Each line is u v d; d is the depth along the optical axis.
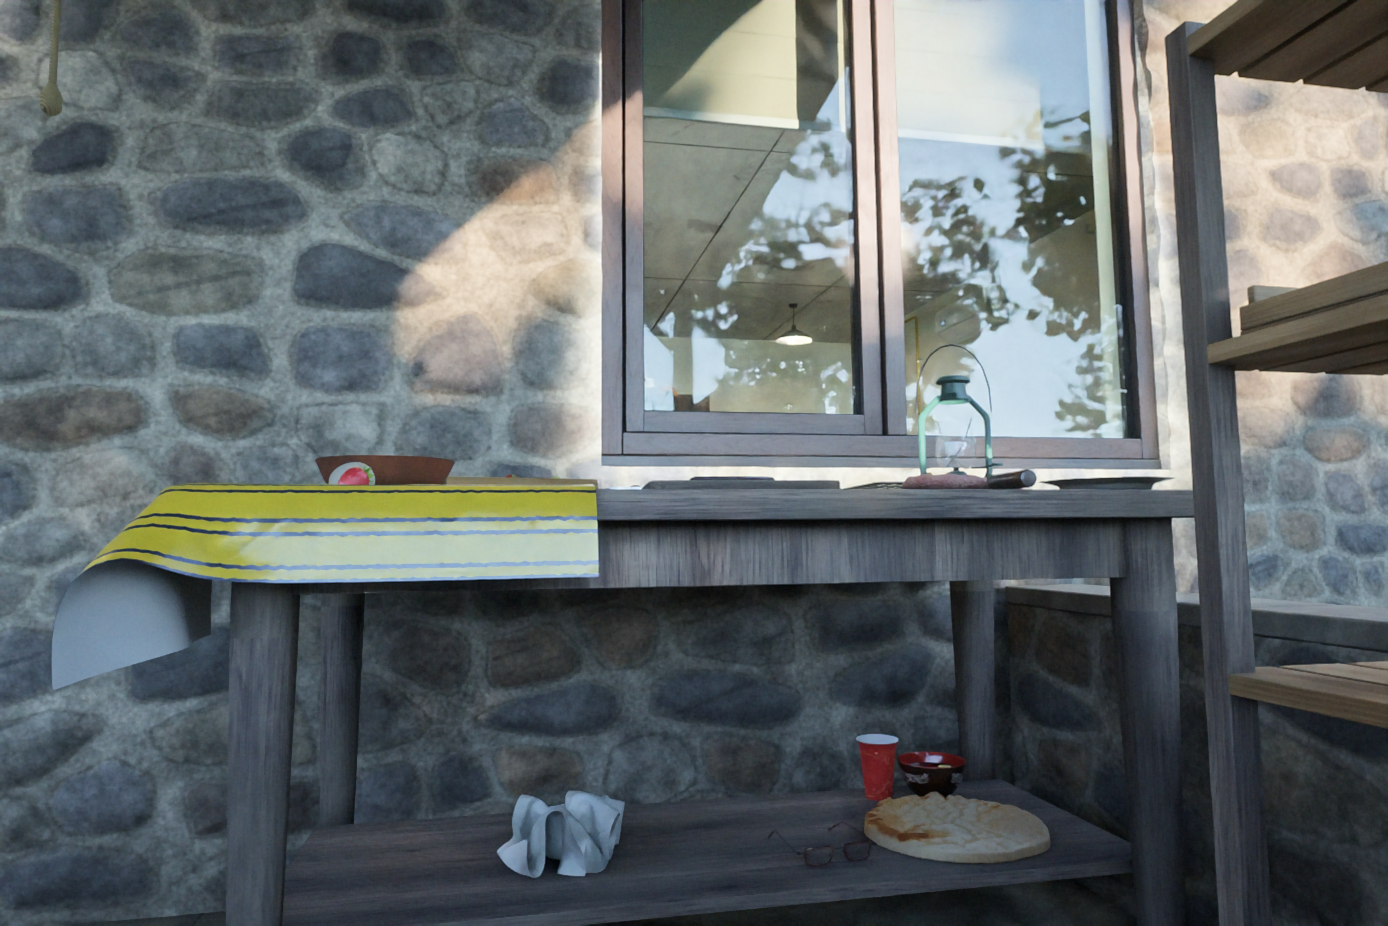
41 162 1.763
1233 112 2.336
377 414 1.850
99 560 0.938
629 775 1.876
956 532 1.325
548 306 1.945
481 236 1.931
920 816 1.537
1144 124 2.323
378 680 1.802
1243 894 0.922
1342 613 1.287
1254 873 0.926
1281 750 1.330
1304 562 2.247
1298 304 0.882
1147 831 1.335
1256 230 2.315
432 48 1.940
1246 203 2.316
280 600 1.112
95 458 1.733
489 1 1.974
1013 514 1.257
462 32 1.965
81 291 1.759
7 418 1.708
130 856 1.685
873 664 2.009
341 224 1.875
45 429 1.719
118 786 1.682
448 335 1.887
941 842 1.405
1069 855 1.400
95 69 1.802
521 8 1.989
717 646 1.939
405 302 1.879
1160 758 1.337
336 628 1.621
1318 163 2.375
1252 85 2.356
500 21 1.977
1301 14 0.930
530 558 1.089
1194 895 1.496
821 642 1.990
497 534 1.089
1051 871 1.352
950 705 2.039
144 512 1.007
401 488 1.095
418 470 1.566
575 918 1.210
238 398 1.796
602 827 1.365
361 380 1.842
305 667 1.779
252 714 1.096
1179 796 1.338
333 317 1.855
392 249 1.888
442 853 1.436
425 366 1.869
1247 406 2.258
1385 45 0.991
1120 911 1.670
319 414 1.824
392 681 1.810
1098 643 1.747
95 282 1.771
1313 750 1.277
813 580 1.274
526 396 1.918
